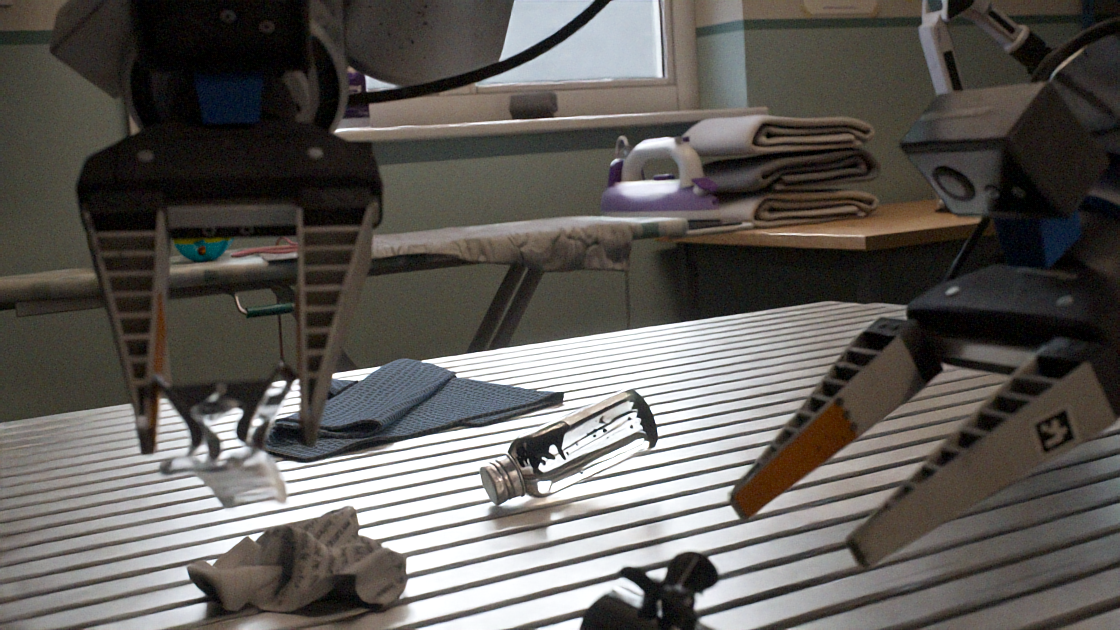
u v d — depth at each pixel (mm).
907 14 3140
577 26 678
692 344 1429
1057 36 3399
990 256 3334
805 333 1453
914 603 620
